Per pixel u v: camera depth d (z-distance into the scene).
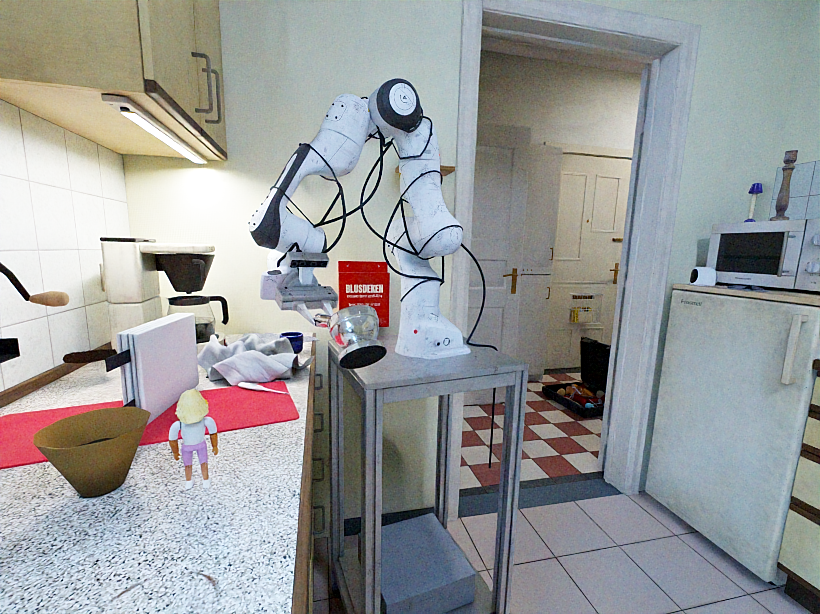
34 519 0.451
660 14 1.590
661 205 1.738
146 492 0.504
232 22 1.255
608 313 4.087
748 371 1.444
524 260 3.403
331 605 1.328
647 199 1.805
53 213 0.917
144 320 1.021
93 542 0.419
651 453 1.875
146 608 0.345
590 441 2.523
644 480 2.003
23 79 0.678
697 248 1.832
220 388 0.863
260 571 0.387
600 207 3.853
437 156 1.008
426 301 1.059
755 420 1.423
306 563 0.399
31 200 0.847
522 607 1.338
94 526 0.442
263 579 0.378
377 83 1.386
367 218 1.458
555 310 3.933
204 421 0.507
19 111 0.817
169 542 0.421
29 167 0.843
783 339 1.333
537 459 2.291
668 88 1.688
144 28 0.707
